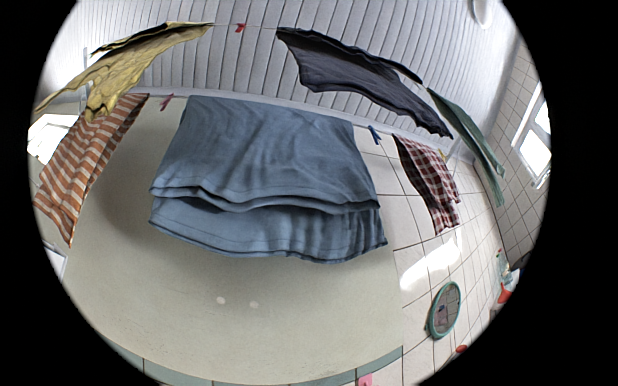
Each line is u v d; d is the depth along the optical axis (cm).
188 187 24.3
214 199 24.1
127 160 41.9
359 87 19.1
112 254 20.6
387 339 19.8
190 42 58.7
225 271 31.8
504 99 59.5
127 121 33.9
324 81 16.8
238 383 8.3
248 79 73.9
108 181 33.6
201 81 71.7
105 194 30.4
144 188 38.6
